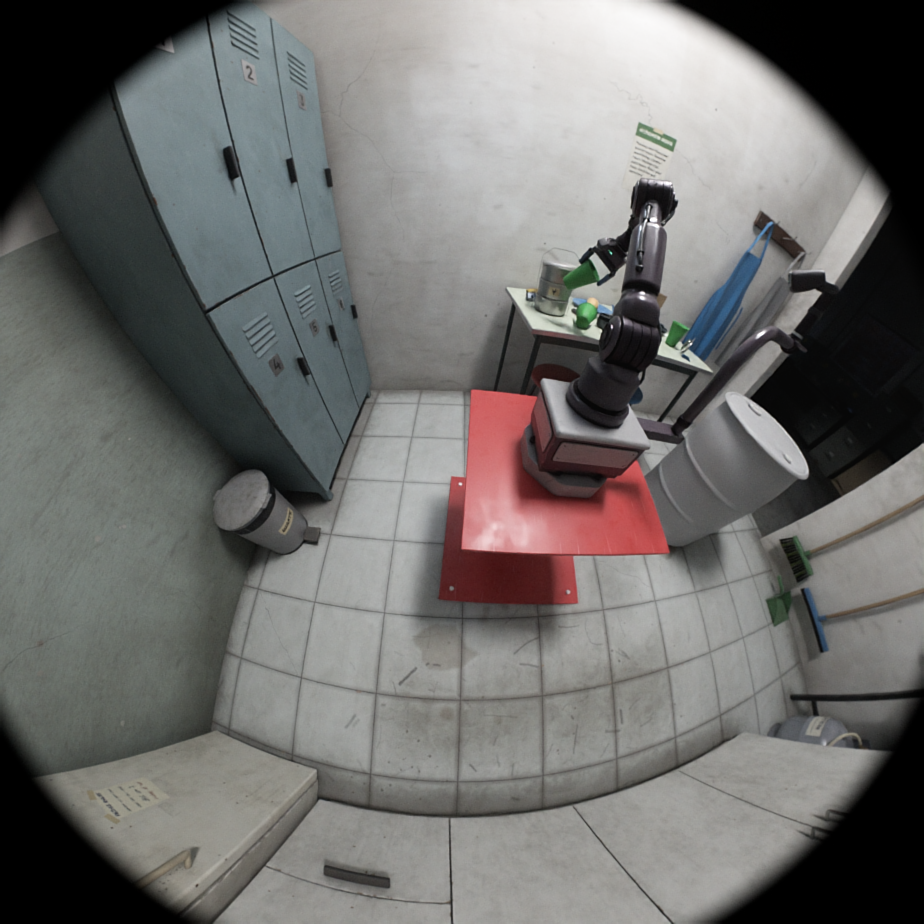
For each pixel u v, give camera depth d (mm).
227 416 622
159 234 185
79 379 225
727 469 617
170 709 360
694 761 376
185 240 231
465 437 1406
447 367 1503
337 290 899
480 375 1546
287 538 889
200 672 529
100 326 243
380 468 1260
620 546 436
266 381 594
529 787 478
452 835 306
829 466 1347
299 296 658
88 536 266
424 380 1595
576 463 441
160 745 267
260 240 420
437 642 802
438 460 1302
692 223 586
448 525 1075
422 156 563
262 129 231
